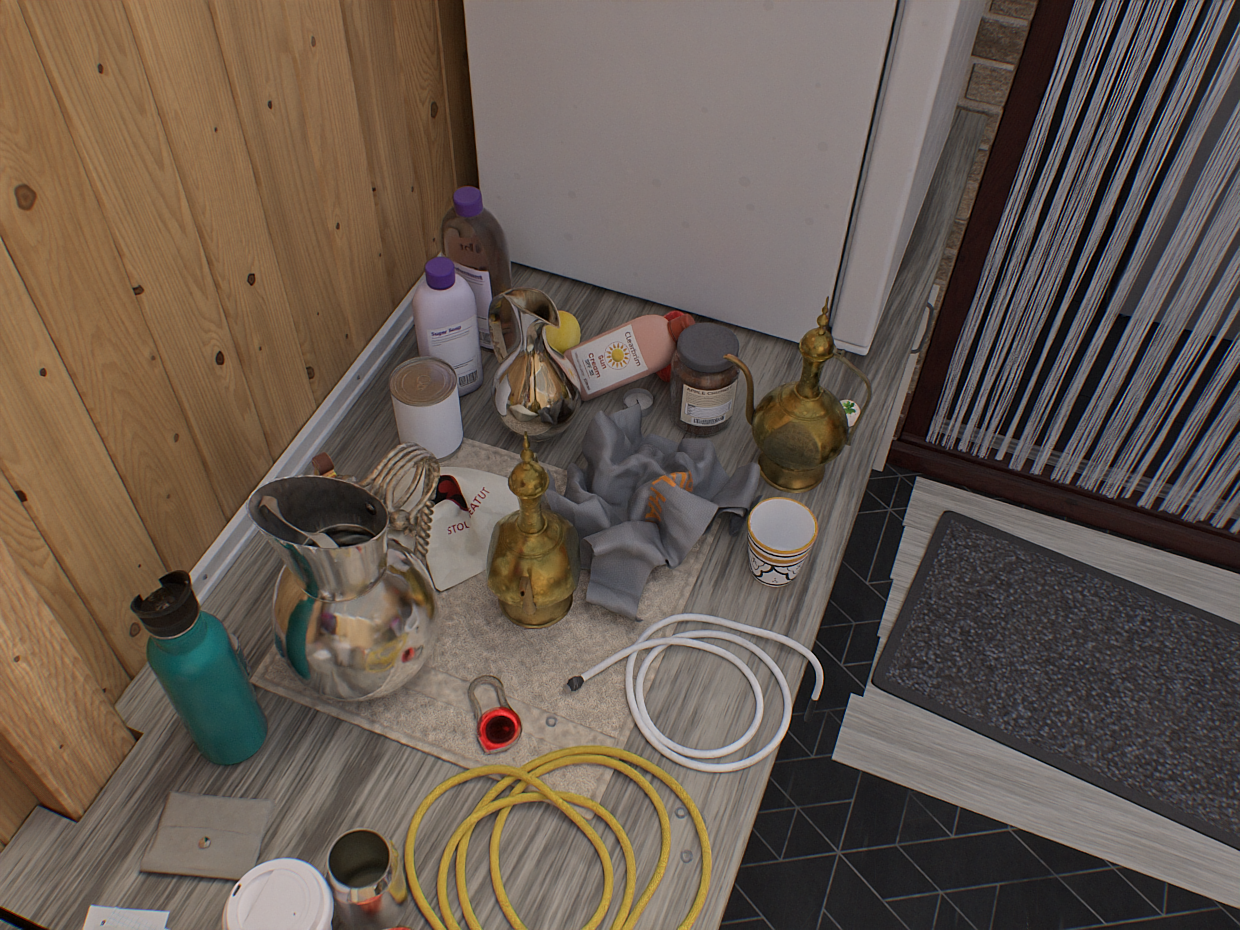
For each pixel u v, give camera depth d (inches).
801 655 50.04
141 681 48.57
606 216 60.42
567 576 47.70
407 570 45.04
